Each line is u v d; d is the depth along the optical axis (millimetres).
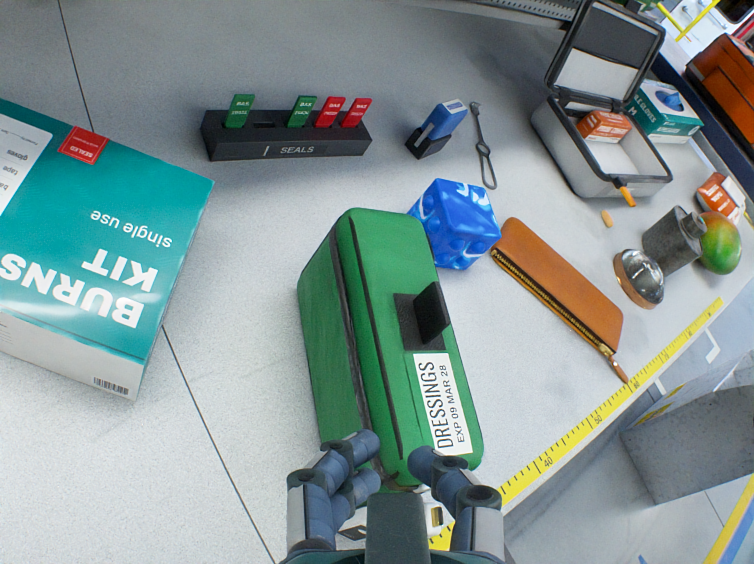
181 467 352
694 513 1868
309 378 436
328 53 682
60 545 286
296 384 428
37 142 345
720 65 1353
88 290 314
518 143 784
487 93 822
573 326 622
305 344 436
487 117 781
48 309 295
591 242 741
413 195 611
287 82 613
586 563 1527
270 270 472
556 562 1483
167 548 319
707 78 1381
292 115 524
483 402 506
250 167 521
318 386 409
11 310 282
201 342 408
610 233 780
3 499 282
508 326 574
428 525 359
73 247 323
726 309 2847
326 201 545
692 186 1069
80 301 308
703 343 2518
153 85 516
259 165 528
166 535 323
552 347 590
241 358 417
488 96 818
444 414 333
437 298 341
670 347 708
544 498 1588
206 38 590
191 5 610
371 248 375
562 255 689
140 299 329
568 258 693
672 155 1101
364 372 344
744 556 1883
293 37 666
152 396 368
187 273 432
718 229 841
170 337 397
